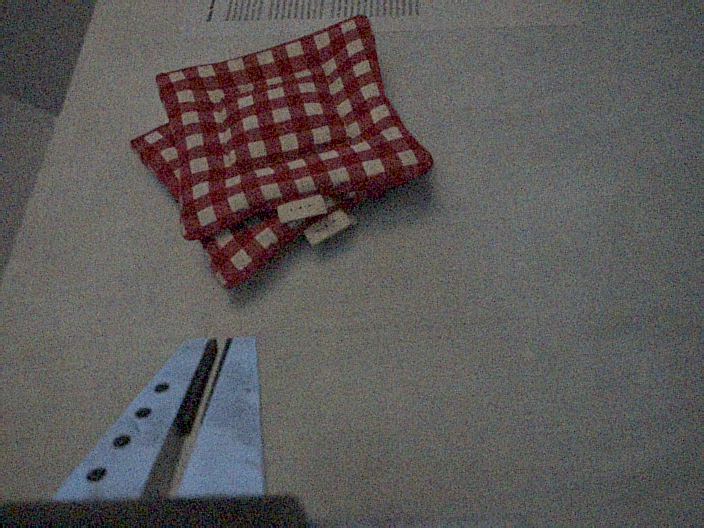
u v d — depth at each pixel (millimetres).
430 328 272
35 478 255
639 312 268
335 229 284
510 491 236
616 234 288
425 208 305
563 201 299
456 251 291
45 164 342
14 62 387
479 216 300
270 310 284
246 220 290
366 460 247
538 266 283
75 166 339
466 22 368
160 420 116
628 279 276
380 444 249
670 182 299
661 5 360
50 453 260
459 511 234
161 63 375
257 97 303
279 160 292
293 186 275
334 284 288
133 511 53
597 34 354
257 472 102
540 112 329
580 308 271
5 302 299
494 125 327
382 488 241
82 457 258
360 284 287
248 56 322
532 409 251
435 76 349
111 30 394
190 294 292
